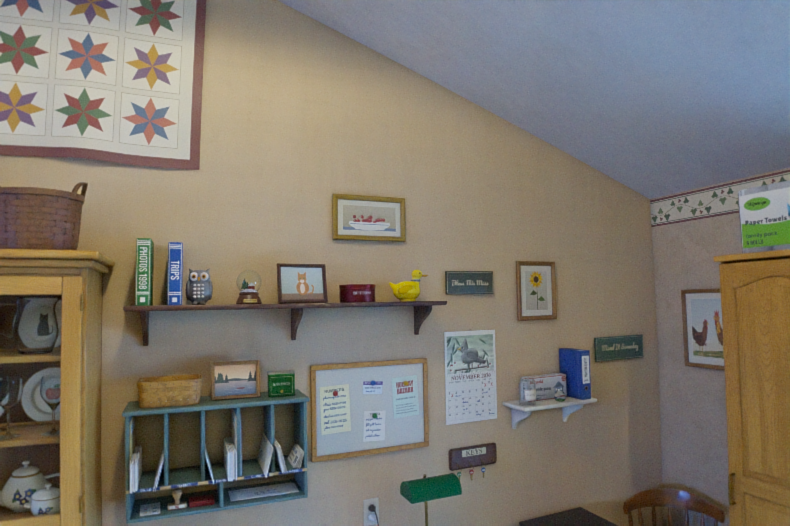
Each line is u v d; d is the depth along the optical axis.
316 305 1.950
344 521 2.124
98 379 1.748
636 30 1.765
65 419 1.468
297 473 1.996
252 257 2.063
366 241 2.263
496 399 2.458
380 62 2.360
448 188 2.449
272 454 1.841
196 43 2.022
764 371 1.913
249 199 2.076
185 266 1.960
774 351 1.880
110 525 1.784
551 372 2.605
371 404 2.204
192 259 1.972
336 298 2.189
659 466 2.861
